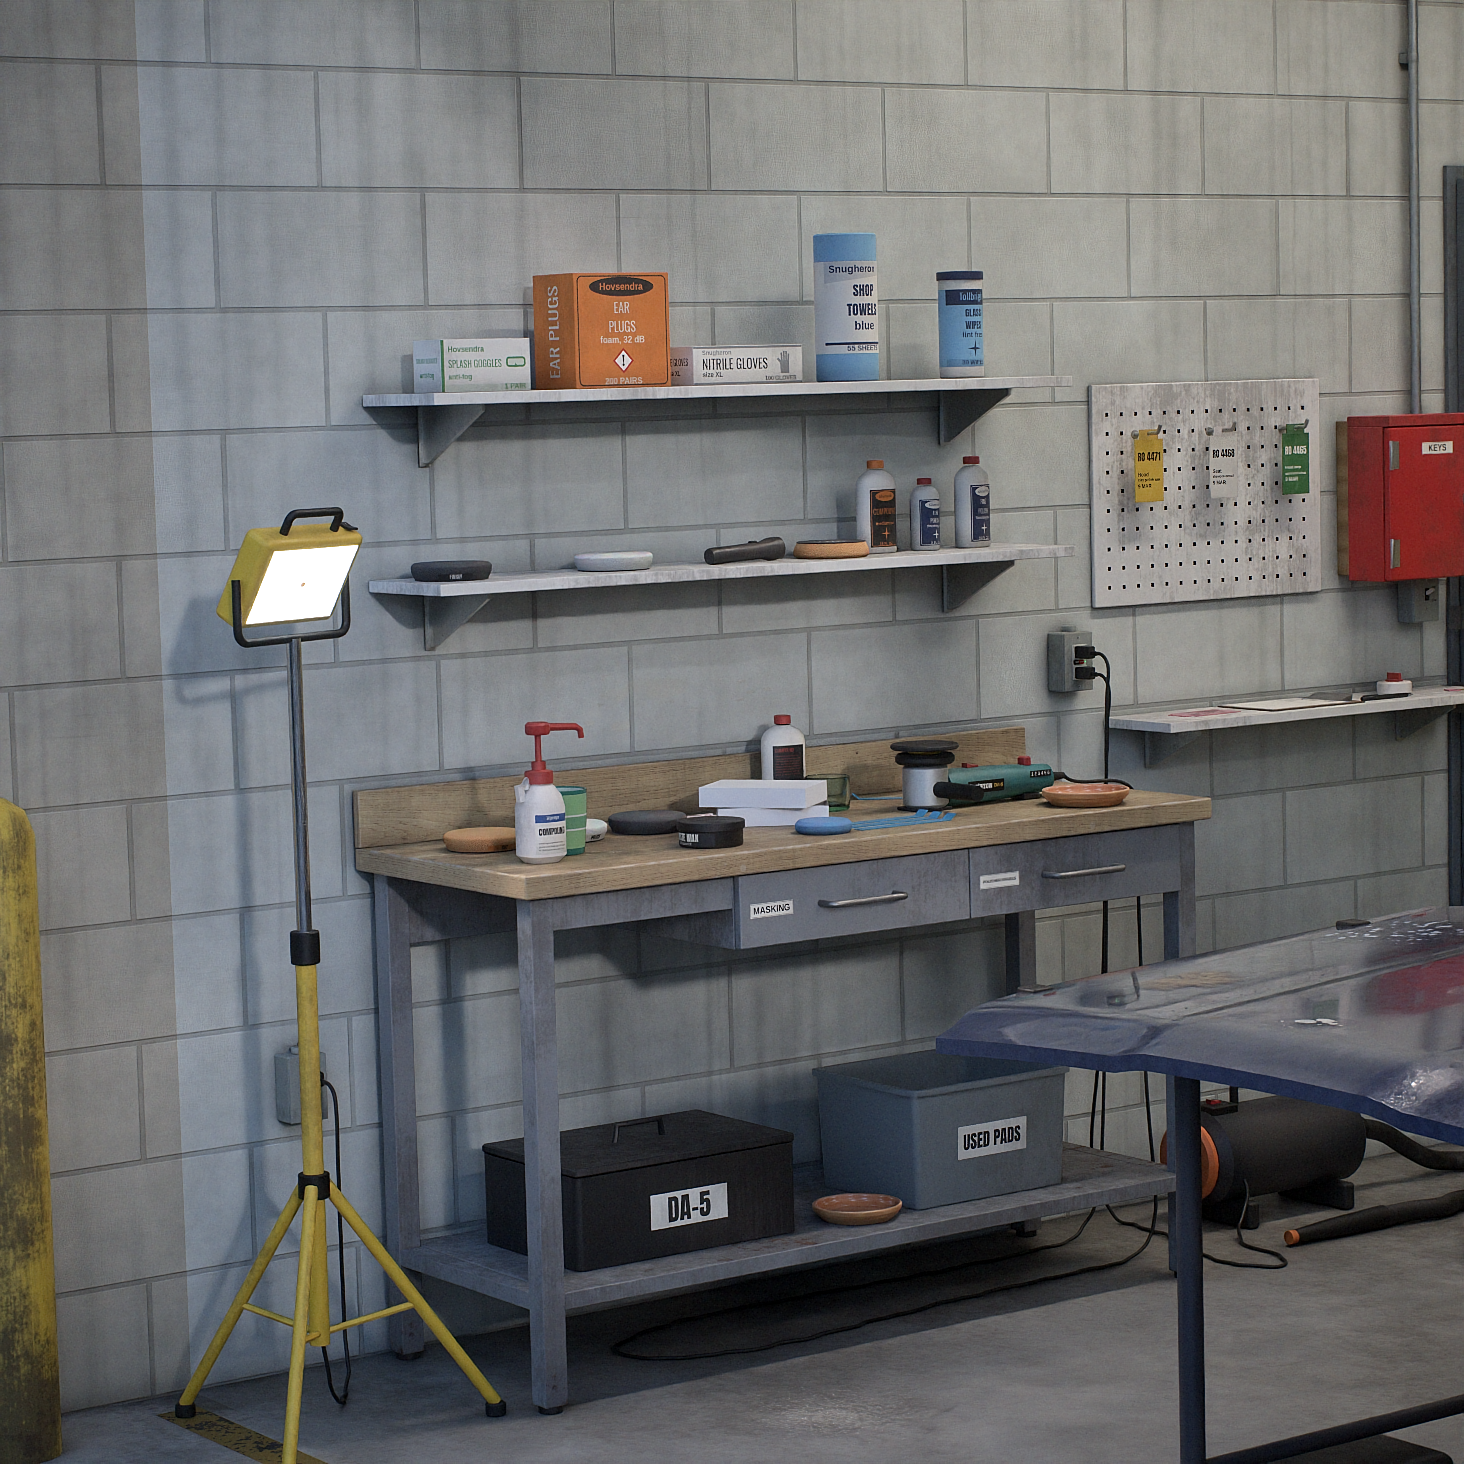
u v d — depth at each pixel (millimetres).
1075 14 7392
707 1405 6267
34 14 6121
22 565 6169
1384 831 8028
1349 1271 7075
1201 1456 5179
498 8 6628
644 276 6614
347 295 6489
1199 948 7739
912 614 7250
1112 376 7506
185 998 6392
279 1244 6528
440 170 6580
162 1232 6394
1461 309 8027
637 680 6888
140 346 6267
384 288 6530
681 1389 6371
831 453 7113
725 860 6337
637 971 6929
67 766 6238
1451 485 7852
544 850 6254
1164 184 7554
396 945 6537
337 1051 6571
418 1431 6157
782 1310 6893
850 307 6898
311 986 6031
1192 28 7571
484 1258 6494
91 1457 6057
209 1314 6457
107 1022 6310
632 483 6855
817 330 6938
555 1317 6223
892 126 7148
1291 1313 6773
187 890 6381
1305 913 7908
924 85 7186
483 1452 6026
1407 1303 6823
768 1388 6363
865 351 6914
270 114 6381
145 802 6325
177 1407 6272
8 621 6161
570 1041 6853
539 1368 6232
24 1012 5968
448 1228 6726
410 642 6605
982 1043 5148
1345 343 7872
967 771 6929
